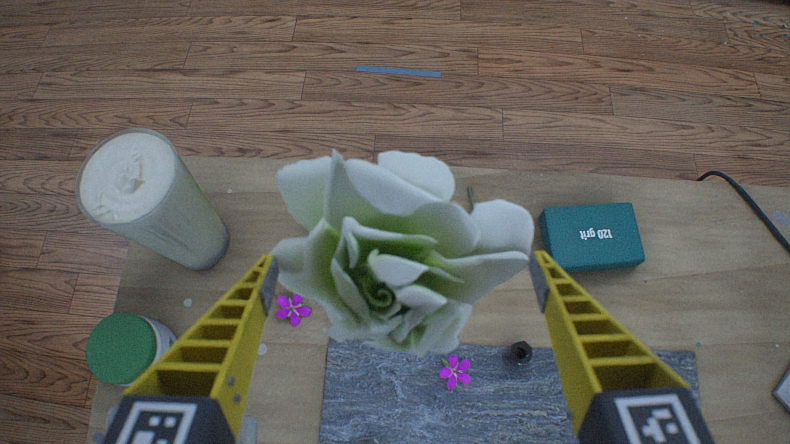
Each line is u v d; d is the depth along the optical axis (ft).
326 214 0.530
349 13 5.795
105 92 5.423
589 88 5.340
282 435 1.447
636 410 0.366
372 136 5.123
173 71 5.510
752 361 1.502
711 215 1.703
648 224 1.693
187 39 5.695
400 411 1.465
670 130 5.129
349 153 5.049
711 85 5.367
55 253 4.668
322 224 0.546
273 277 0.559
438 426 1.447
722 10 5.840
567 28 5.681
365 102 5.288
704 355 1.515
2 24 5.954
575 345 0.432
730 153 5.019
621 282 1.615
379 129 5.155
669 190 1.743
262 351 1.544
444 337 0.574
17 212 4.851
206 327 0.466
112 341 1.359
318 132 5.151
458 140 5.093
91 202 1.172
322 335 1.562
